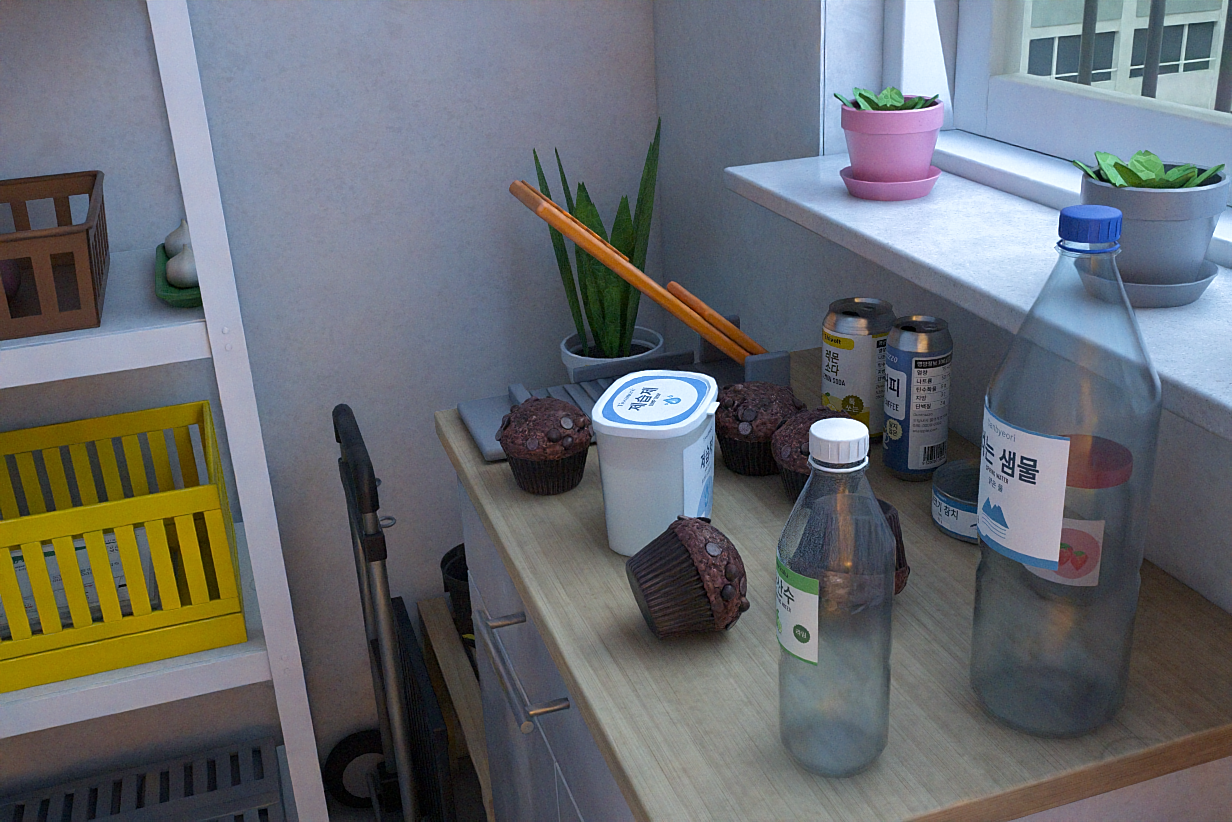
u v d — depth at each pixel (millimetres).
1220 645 822
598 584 933
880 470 1086
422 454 1845
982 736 749
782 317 1482
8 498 1601
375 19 1612
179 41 1201
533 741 1111
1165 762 740
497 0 1651
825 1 1265
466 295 1780
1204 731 744
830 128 1316
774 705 787
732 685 809
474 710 1645
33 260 1254
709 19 1540
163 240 1625
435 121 1681
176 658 1455
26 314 1345
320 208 1674
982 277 907
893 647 839
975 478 1023
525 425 1051
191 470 1663
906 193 1121
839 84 1302
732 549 845
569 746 959
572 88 1724
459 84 1674
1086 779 724
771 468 1082
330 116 1636
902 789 710
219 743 1908
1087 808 740
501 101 1699
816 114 1314
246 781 1754
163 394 1695
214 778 1794
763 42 1406
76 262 1268
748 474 1086
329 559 1858
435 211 1724
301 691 1490
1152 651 820
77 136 1550
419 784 1909
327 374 1757
